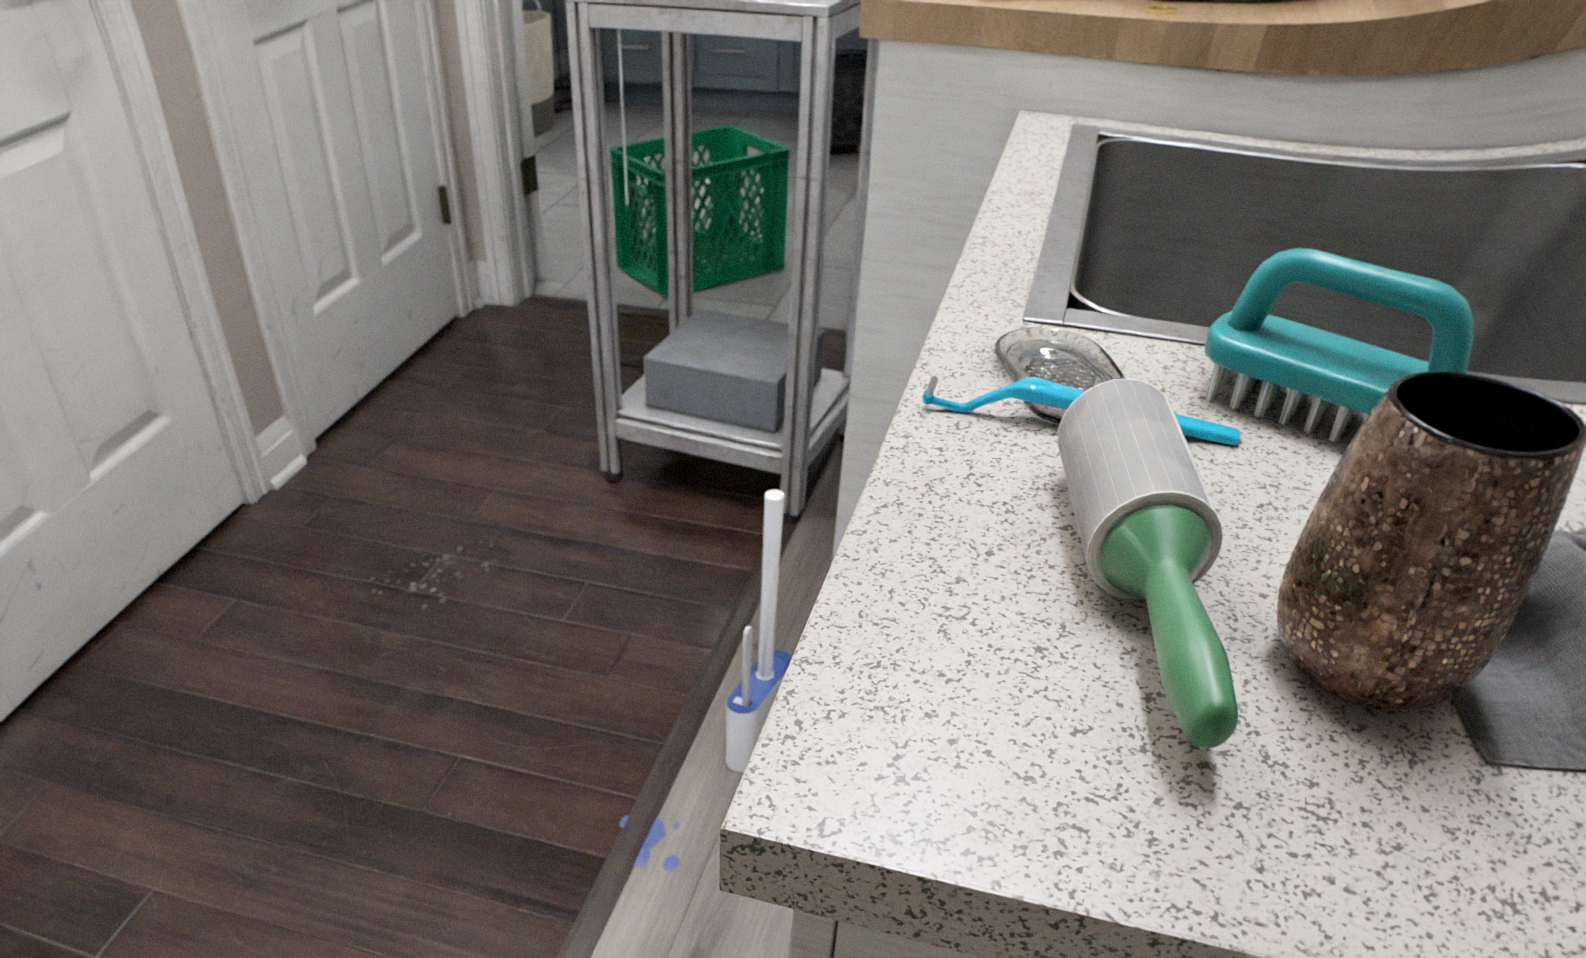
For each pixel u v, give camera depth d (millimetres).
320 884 1554
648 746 1738
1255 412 590
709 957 1445
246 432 2210
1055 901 361
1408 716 419
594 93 1790
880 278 1200
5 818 1662
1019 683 439
